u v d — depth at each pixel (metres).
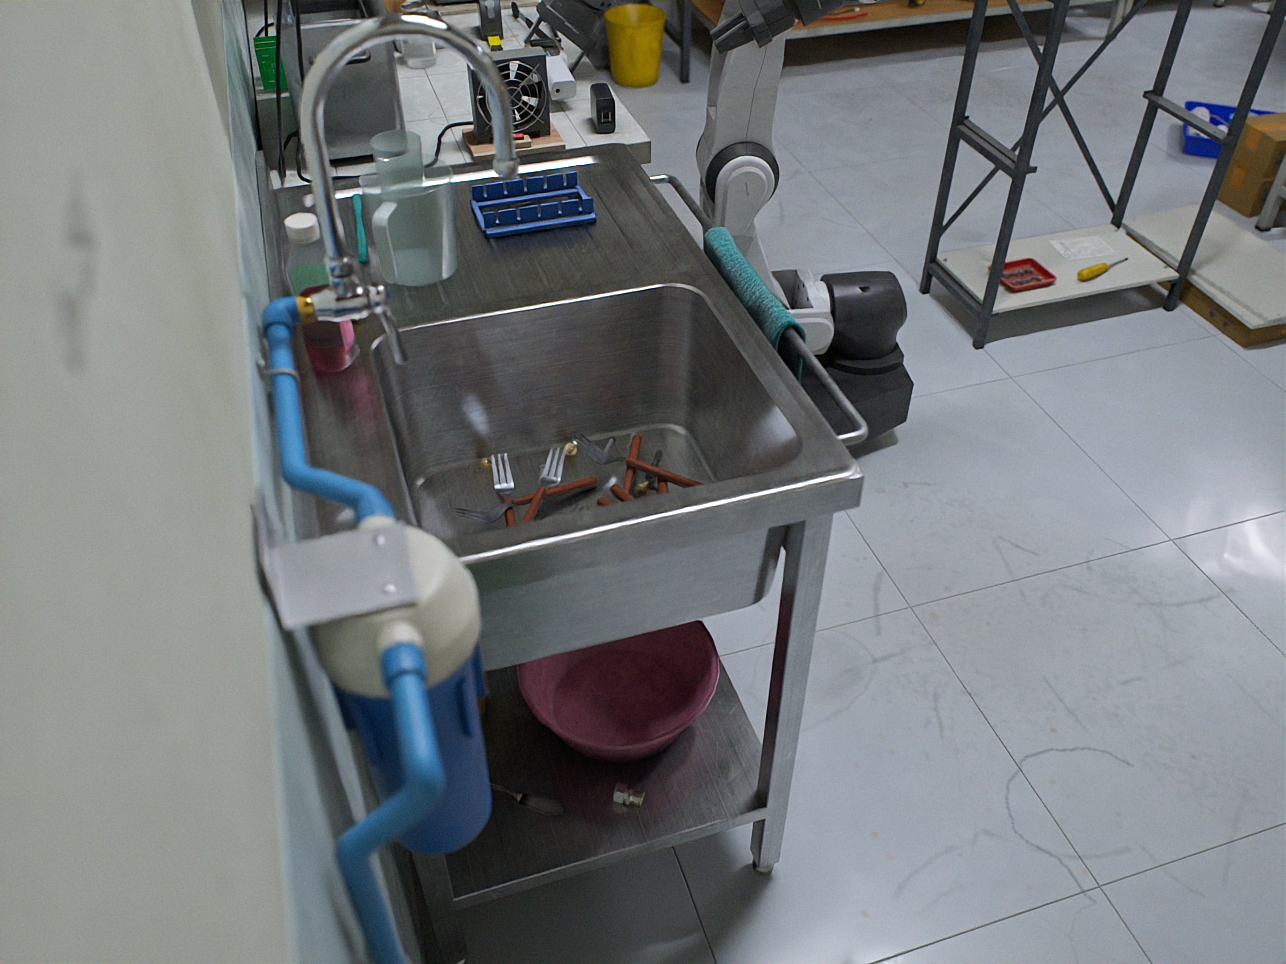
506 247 1.474
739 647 1.989
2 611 0.247
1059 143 3.647
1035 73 4.125
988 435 2.458
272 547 0.722
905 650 1.983
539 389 1.428
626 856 1.477
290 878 0.546
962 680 1.931
